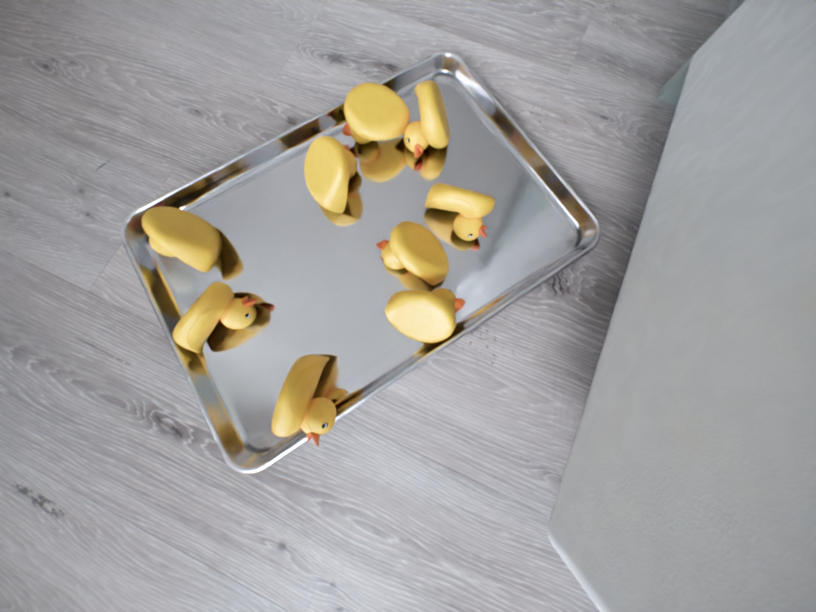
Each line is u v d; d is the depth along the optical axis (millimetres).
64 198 354
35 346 317
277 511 284
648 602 131
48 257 338
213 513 284
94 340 318
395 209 351
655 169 364
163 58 398
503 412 304
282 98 385
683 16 416
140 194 355
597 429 206
